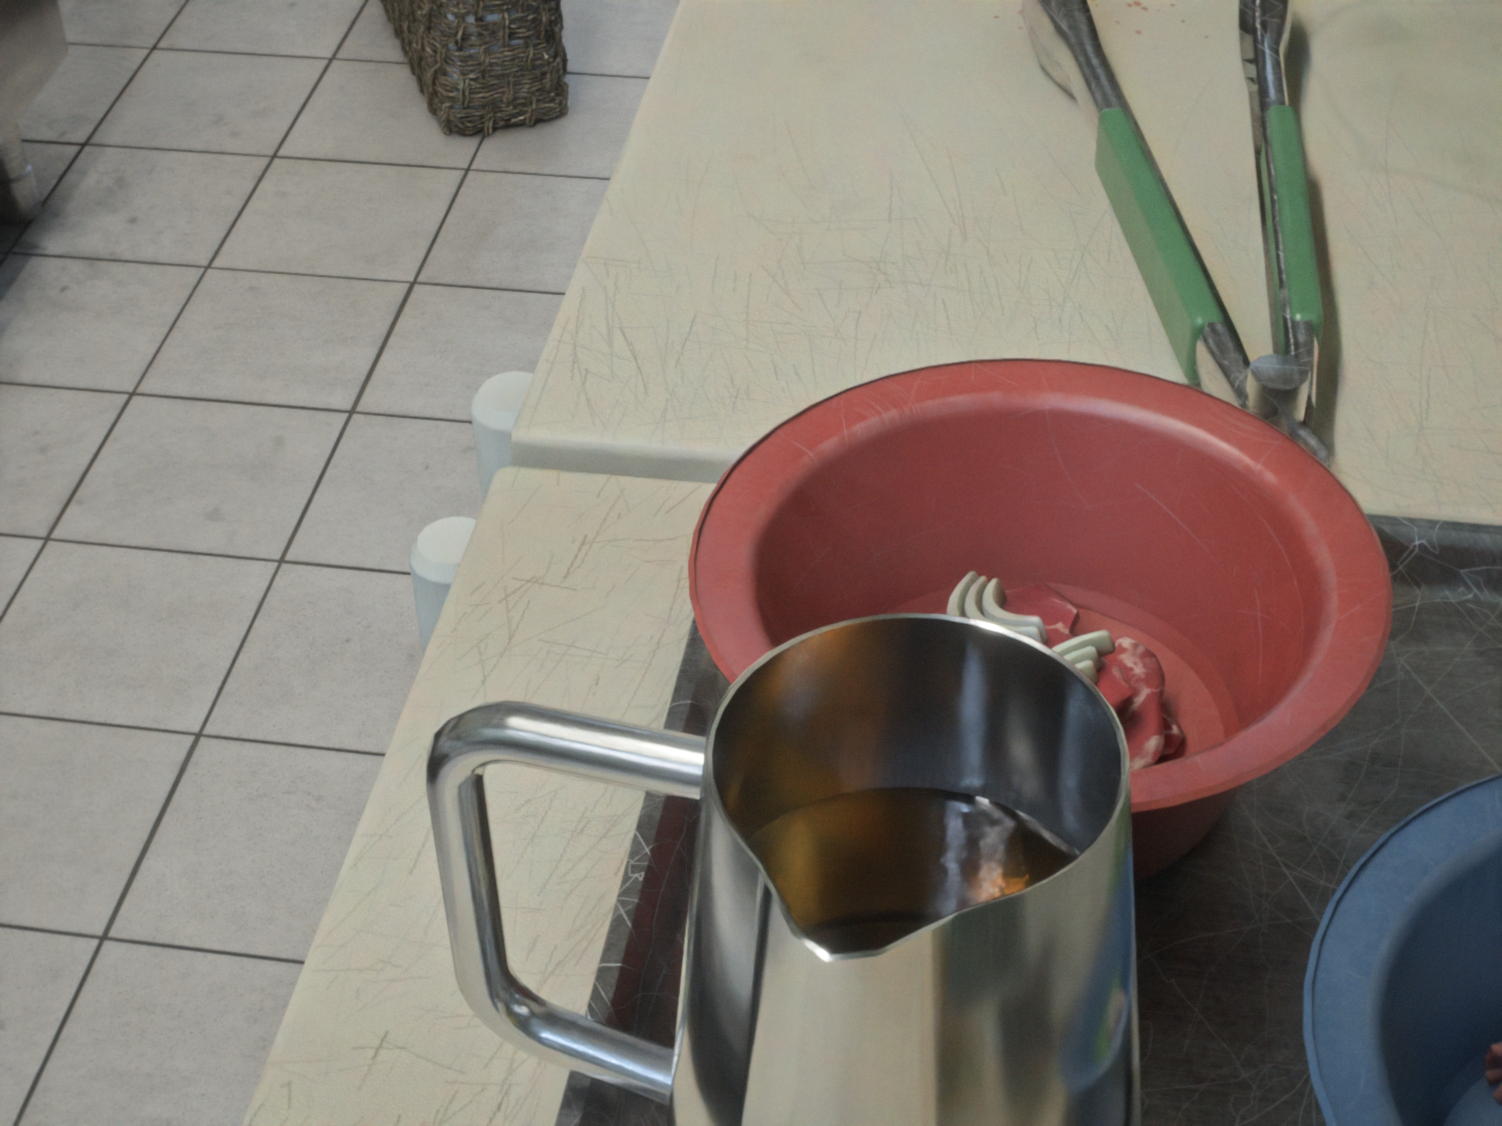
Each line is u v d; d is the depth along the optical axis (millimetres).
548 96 2459
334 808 1755
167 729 1821
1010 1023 350
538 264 2282
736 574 493
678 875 493
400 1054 470
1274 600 510
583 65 2566
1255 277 665
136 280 2277
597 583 574
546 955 488
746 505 509
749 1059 363
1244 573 520
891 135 725
